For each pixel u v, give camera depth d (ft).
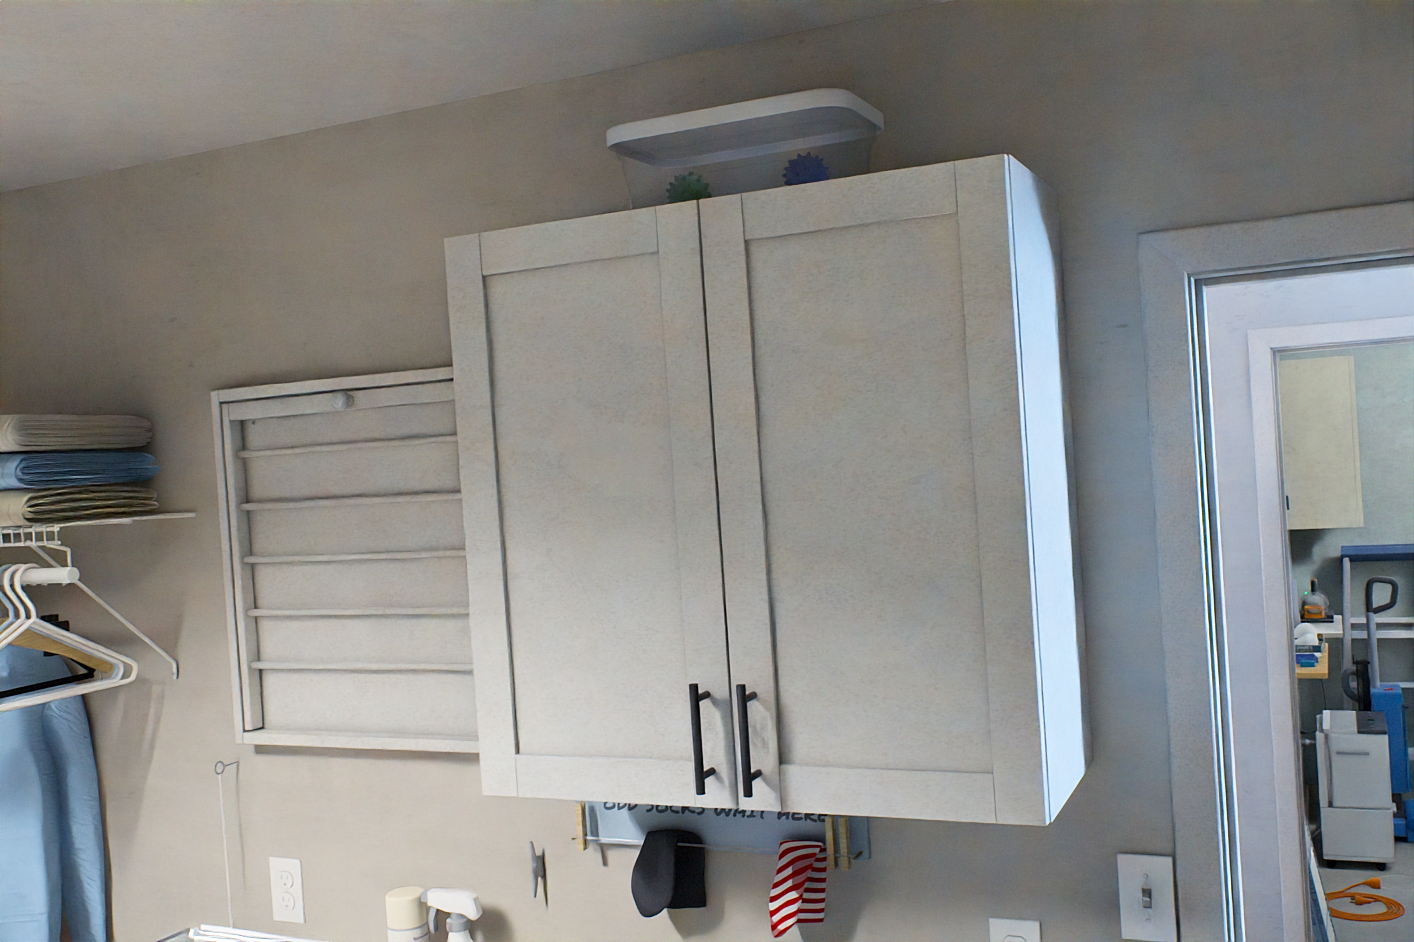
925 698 5.243
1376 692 19.127
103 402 8.423
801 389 5.402
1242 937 5.899
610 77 6.864
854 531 5.334
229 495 7.822
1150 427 5.808
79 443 7.666
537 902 7.250
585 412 5.815
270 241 7.820
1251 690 13.132
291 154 7.731
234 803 8.111
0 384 8.798
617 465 5.761
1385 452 20.533
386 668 7.447
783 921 6.368
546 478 5.909
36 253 8.612
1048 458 5.431
